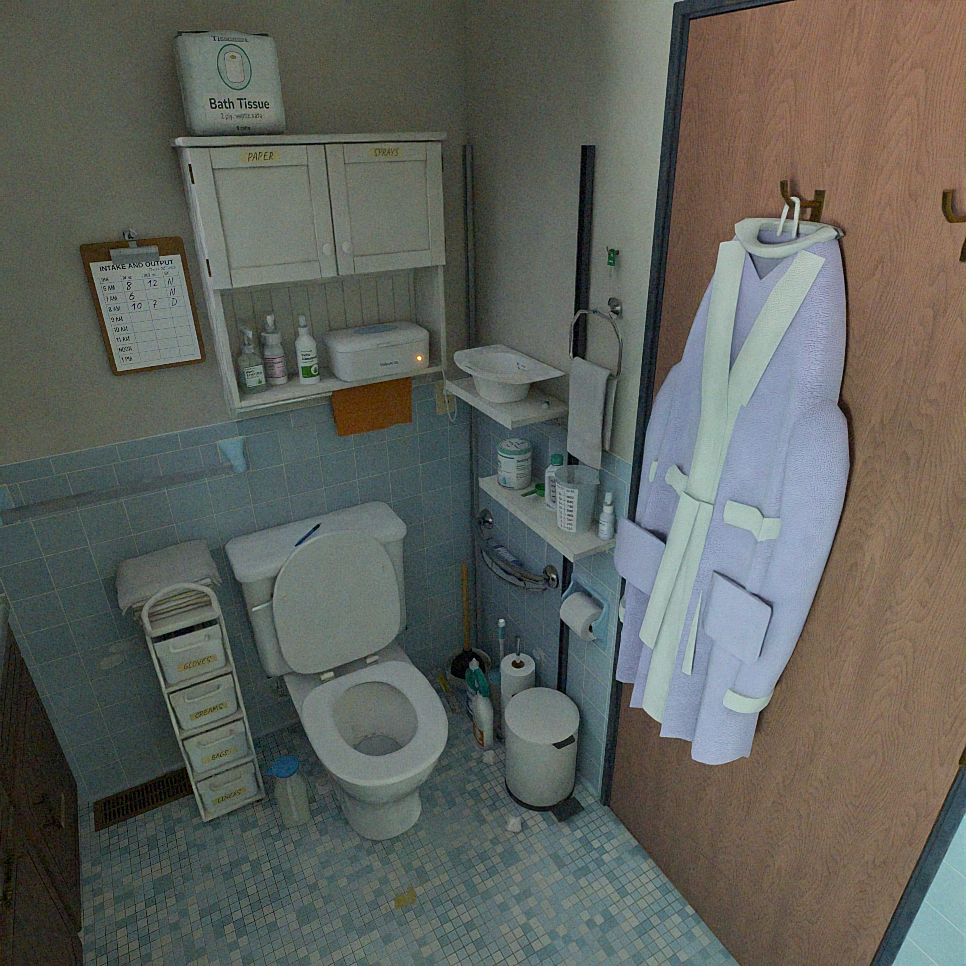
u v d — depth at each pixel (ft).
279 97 4.995
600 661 6.301
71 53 4.649
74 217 5.028
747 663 3.788
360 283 6.266
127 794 7.021
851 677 3.890
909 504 3.351
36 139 4.741
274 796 7.000
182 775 7.233
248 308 5.872
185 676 5.966
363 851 6.440
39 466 5.554
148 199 5.214
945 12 2.720
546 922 5.820
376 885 6.140
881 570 3.568
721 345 3.570
